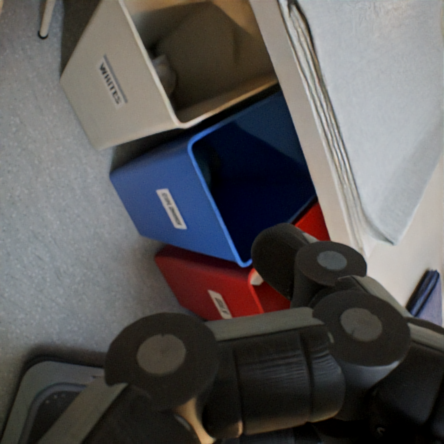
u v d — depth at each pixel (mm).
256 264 122
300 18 301
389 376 56
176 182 771
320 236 1166
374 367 55
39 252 952
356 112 365
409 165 473
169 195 832
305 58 324
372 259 451
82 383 815
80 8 1003
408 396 54
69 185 1011
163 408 50
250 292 808
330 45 322
